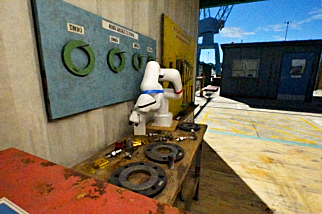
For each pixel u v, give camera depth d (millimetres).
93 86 689
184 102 2053
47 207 211
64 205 215
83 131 714
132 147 784
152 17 1149
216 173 1659
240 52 6656
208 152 2107
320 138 2575
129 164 637
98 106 729
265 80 6500
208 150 2162
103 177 575
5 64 426
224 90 7229
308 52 5772
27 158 332
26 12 454
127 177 578
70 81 586
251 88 6763
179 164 666
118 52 780
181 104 1928
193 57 2369
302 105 5362
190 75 2305
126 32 857
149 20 1114
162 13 1308
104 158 705
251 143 2382
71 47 559
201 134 998
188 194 1054
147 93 792
